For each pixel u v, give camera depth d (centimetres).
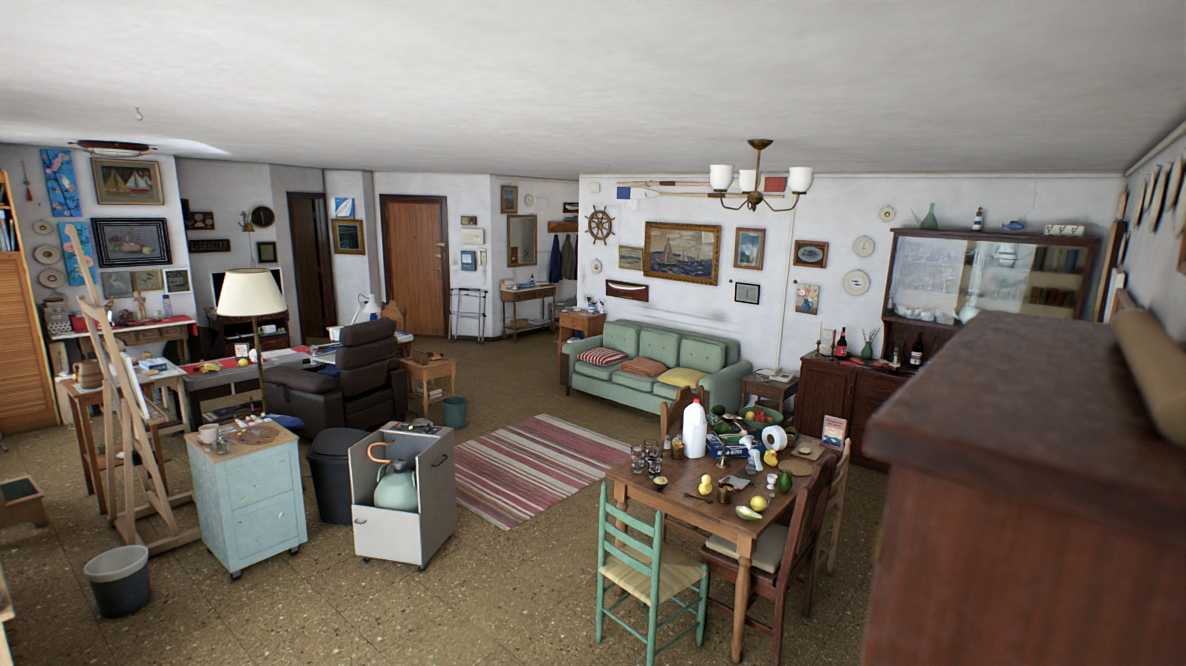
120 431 492.9
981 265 409.8
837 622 294.2
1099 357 97.1
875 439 64.9
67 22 110.6
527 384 652.5
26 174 488.8
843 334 477.8
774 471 298.2
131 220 545.1
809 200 503.6
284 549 324.1
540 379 672.0
